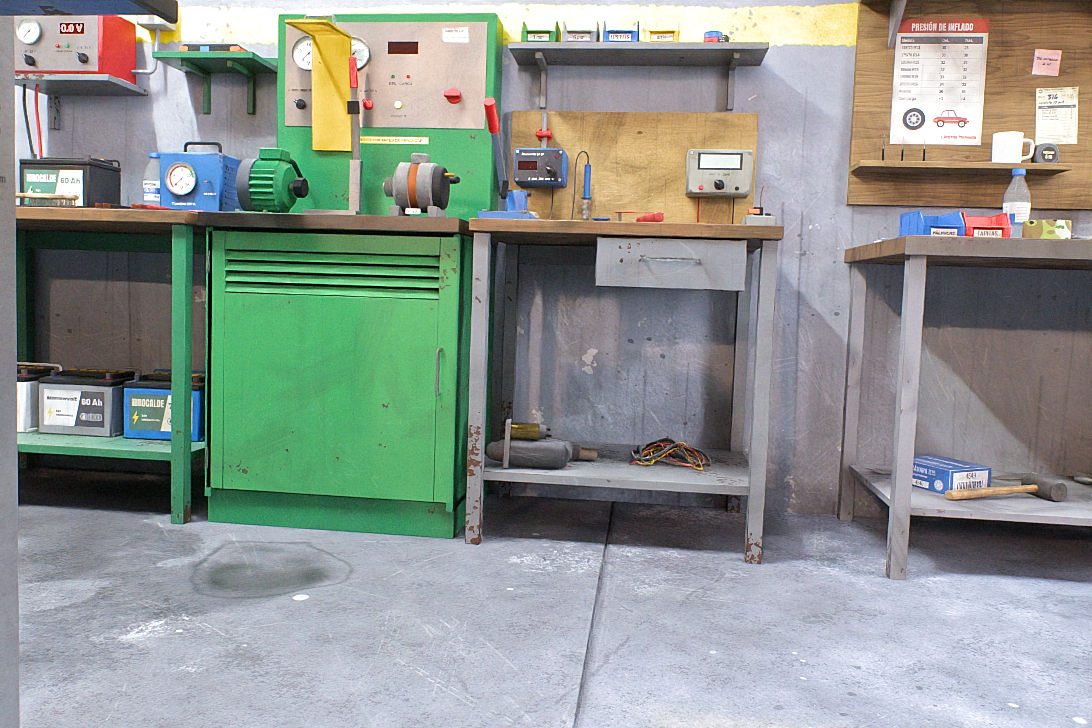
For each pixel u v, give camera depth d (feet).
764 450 7.452
